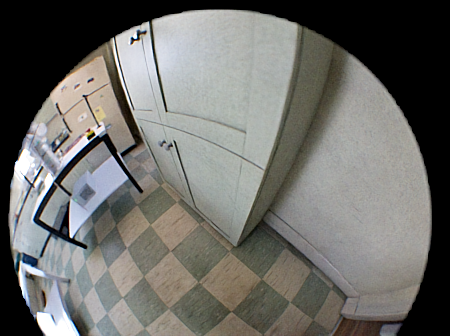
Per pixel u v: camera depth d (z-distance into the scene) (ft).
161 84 0.670
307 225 2.192
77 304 1.825
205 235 3.090
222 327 2.120
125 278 2.542
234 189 1.244
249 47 0.188
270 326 2.065
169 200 3.571
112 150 2.112
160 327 2.051
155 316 2.174
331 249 1.971
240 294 2.466
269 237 3.037
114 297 2.260
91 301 2.044
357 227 1.235
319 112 0.790
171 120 1.025
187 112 0.835
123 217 3.348
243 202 1.241
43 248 2.326
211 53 0.285
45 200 0.942
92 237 3.021
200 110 0.740
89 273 2.458
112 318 1.950
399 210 0.455
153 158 2.590
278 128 0.489
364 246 1.219
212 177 1.386
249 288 2.519
